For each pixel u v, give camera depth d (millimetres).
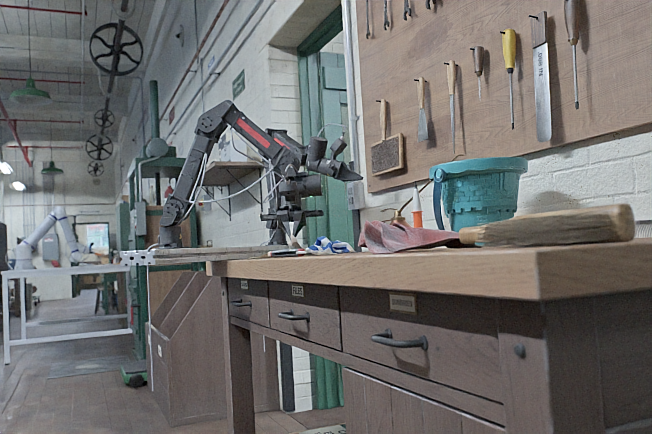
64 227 6815
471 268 639
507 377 649
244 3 3756
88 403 3742
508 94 1475
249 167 3497
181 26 5847
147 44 8166
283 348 3243
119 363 5143
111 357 5498
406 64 1920
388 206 2104
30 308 12719
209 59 4764
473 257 635
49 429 3192
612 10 1183
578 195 1305
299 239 3337
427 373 811
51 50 8175
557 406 595
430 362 803
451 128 1702
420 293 821
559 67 1317
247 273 1491
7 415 3550
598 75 1220
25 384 4471
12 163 15730
